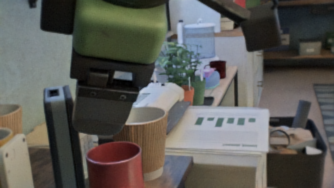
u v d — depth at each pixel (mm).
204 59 2001
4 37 973
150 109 741
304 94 3764
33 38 1083
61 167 430
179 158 776
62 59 1223
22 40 1038
